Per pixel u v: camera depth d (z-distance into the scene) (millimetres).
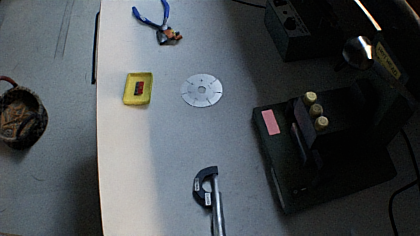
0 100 1650
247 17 762
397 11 598
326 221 484
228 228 485
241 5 790
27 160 1544
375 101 410
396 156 543
